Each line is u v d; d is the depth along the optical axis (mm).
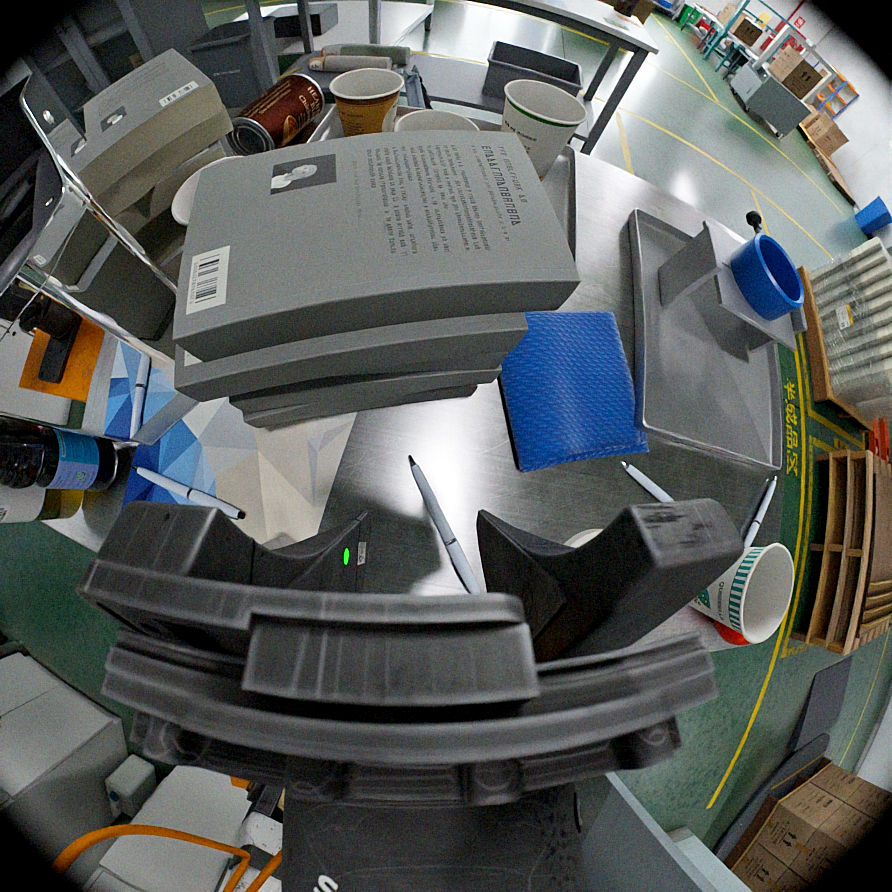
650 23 2297
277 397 205
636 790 1013
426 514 291
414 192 134
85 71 474
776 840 679
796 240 1651
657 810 1003
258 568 52
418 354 171
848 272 1088
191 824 507
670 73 1863
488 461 302
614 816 647
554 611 68
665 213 378
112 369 161
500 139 146
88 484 221
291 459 283
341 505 284
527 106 274
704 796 1033
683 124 1644
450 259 131
